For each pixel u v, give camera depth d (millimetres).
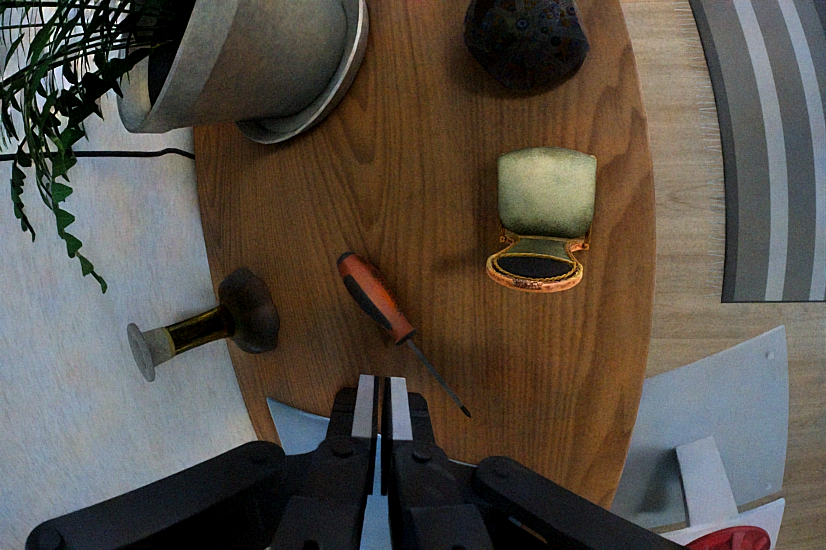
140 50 110
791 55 273
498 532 64
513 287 123
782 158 357
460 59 176
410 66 192
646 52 454
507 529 68
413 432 87
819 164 305
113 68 102
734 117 395
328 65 200
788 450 411
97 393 246
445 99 188
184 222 350
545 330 192
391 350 253
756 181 402
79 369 231
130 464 264
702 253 499
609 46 133
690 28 386
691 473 474
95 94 95
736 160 417
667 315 560
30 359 183
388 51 196
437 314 226
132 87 172
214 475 53
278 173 270
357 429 79
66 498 184
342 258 228
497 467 66
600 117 148
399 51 193
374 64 204
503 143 178
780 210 383
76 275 234
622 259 161
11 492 129
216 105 159
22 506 135
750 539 246
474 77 175
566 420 196
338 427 85
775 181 377
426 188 209
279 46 154
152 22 163
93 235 250
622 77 136
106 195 260
